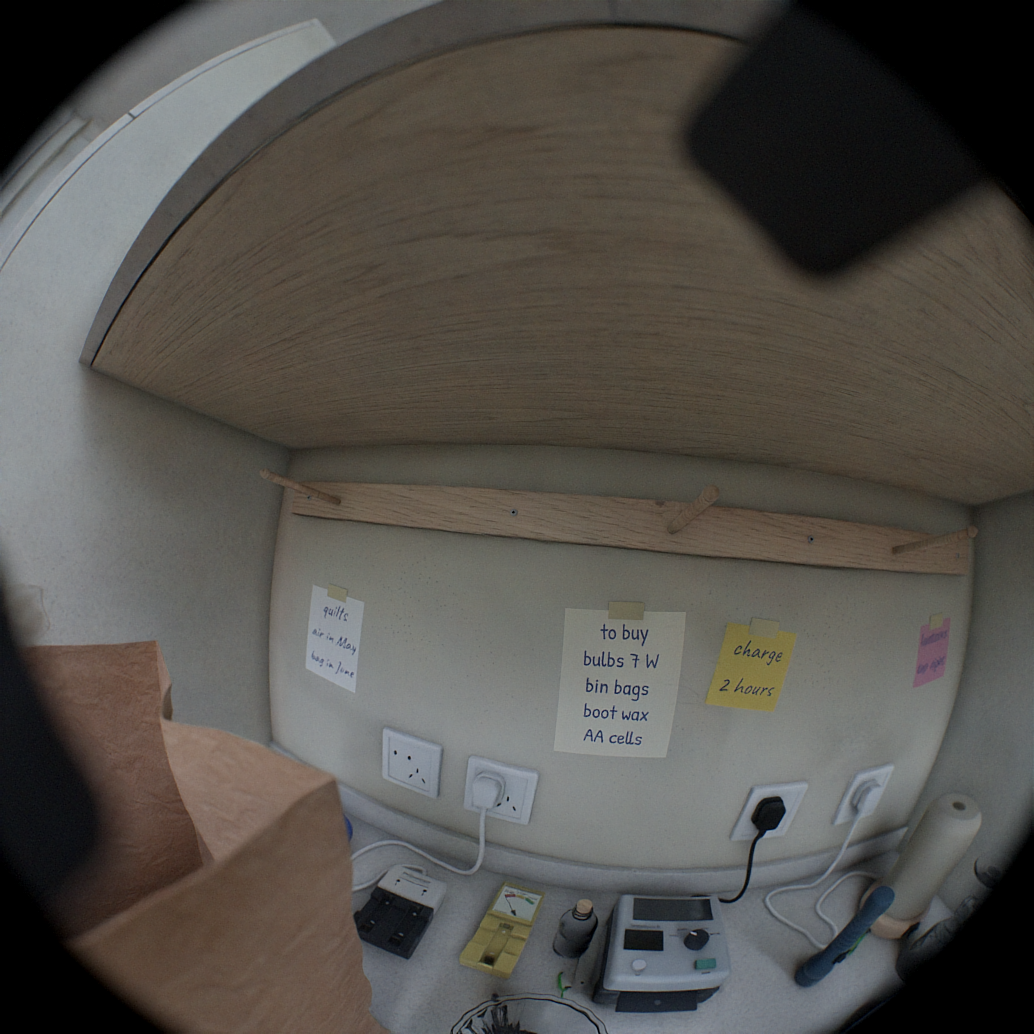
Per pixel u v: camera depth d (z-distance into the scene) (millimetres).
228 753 84
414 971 129
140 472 250
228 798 82
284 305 149
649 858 267
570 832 301
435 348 202
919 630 203
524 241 111
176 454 296
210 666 348
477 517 363
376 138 59
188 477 318
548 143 63
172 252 83
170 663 286
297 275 126
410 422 342
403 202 91
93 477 189
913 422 127
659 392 218
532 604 354
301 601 444
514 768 328
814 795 217
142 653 114
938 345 61
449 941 179
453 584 381
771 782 244
